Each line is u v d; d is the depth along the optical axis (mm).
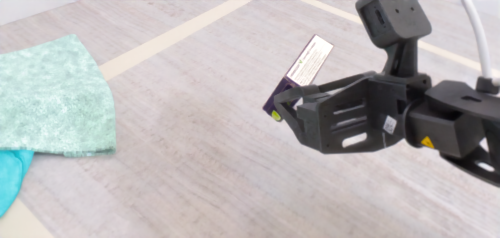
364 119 368
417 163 536
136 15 800
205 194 448
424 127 310
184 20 808
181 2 881
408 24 323
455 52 843
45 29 708
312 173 496
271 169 493
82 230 392
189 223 414
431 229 447
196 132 532
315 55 454
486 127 276
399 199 478
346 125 356
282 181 479
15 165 424
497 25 1007
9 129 475
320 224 434
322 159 519
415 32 322
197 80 635
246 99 609
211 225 415
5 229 383
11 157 440
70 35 675
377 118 344
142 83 609
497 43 911
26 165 435
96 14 781
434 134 304
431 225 451
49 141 471
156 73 637
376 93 343
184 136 523
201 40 747
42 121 486
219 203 440
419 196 486
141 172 463
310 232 423
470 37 920
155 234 399
